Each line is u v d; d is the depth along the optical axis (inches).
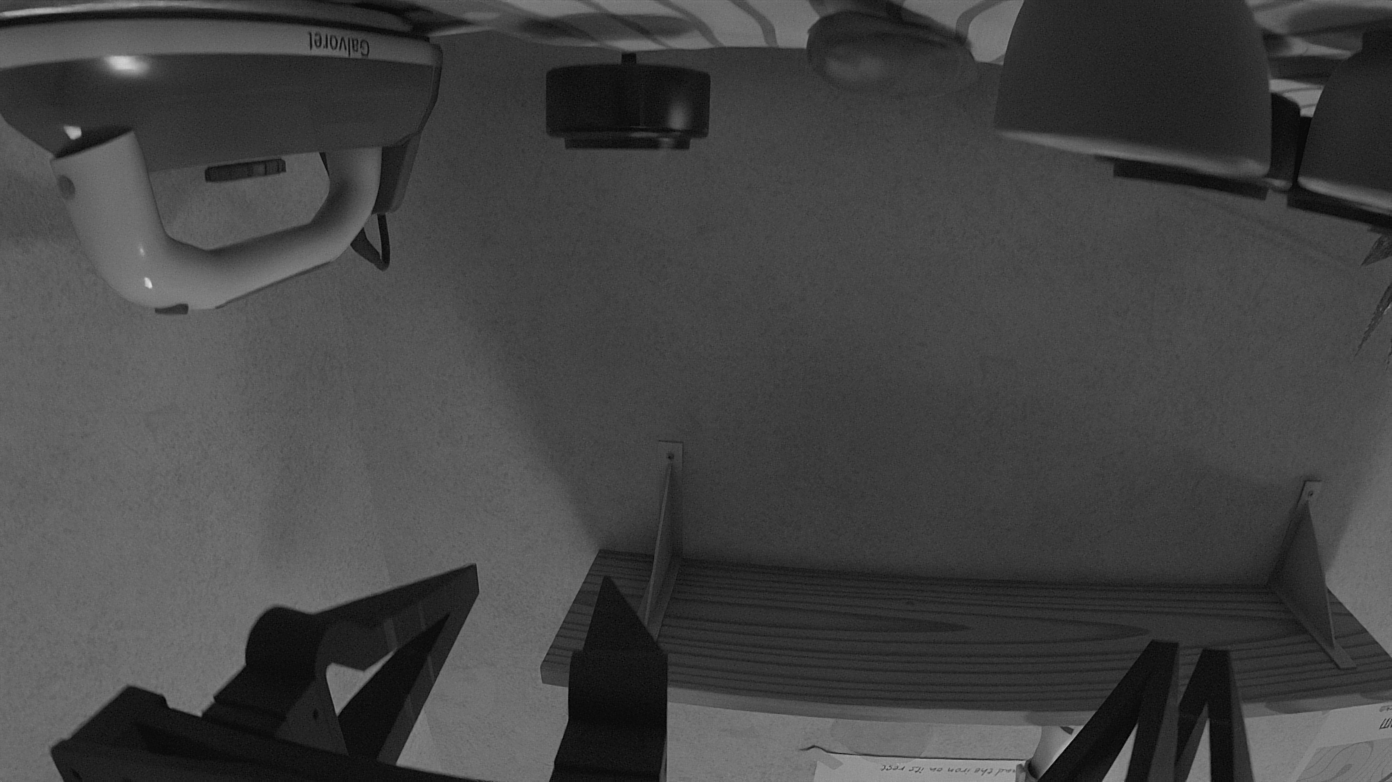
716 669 19.41
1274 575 21.81
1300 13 6.22
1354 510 20.52
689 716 27.91
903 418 22.00
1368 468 19.88
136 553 14.63
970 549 23.31
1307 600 19.79
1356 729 24.01
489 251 21.97
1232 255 18.46
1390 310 17.86
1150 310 19.53
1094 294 19.68
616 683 4.90
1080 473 21.75
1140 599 21.88
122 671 13.82
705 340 22.03
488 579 26.79
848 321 21.16
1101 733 7.00
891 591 23.02
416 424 24.71
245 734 4.27
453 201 21.53
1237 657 18.45
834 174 19.67
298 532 21.66
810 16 11.79
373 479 25.94
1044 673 18.79
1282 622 19.77
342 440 24.15
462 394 23.97
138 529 14.72
